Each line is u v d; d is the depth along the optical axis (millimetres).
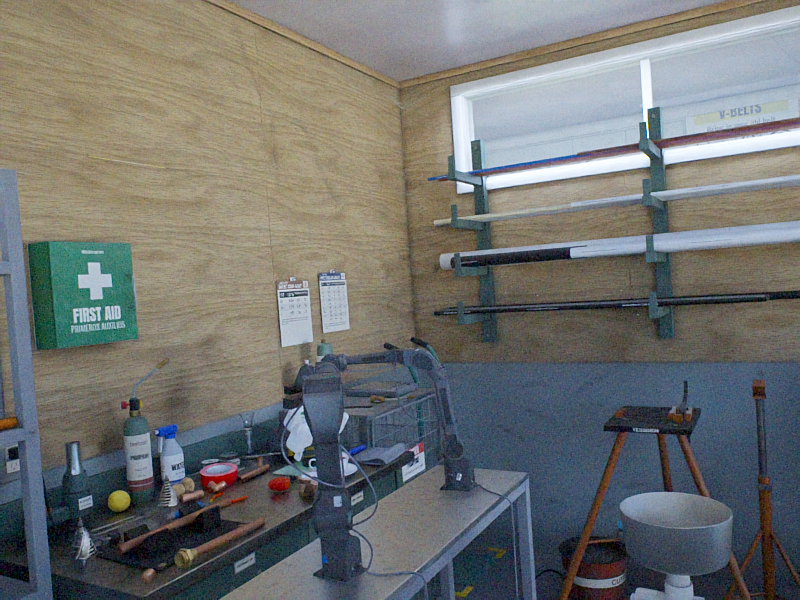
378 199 3546
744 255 2974
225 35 2589
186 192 2379
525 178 3434
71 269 1867
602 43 3223
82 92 2034
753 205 2945
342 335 3193
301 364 2908
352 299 3283
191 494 1990
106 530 1766
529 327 3493
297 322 2882
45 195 1915
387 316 3572
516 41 3264
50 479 1888
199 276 2415
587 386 3360
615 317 3271
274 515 1816
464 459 1979
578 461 3406
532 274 3468
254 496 2000
